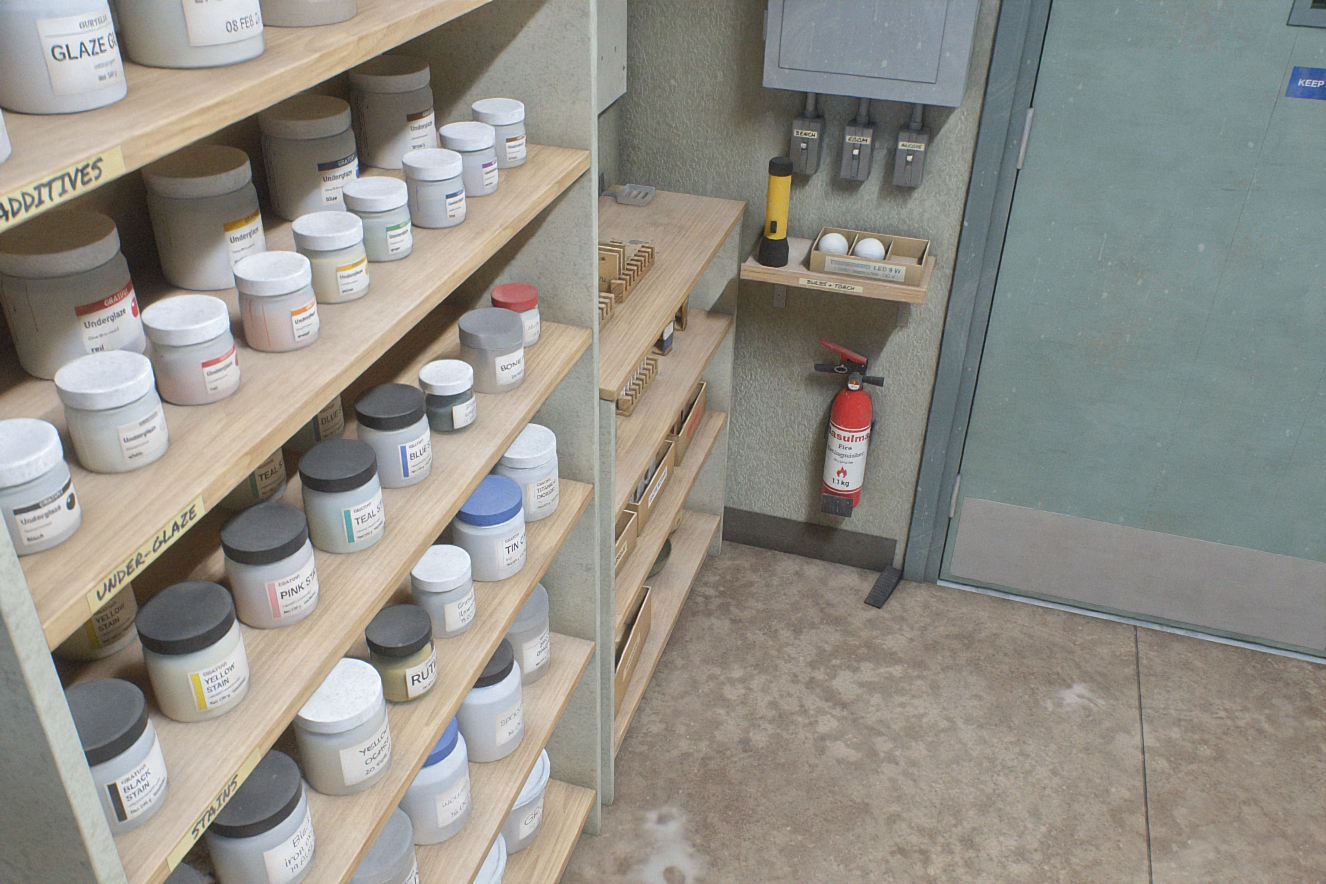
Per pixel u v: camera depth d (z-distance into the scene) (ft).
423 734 4.125
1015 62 6.777
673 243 6.951
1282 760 7.449
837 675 7.986
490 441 4.244
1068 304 7.472
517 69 4.532
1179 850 6.836
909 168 7.160
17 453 2.303
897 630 8.394
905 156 7.131
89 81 2.274
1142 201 7.019
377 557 3.654
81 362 2.619
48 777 2.326
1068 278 7.387
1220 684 8.016
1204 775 7.324
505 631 4.655
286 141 3.765
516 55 4.504
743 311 8.171
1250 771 7.363
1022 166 7.093
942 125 7.123
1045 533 8.371
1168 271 7.183
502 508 4.701
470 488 4.046
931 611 8.581
